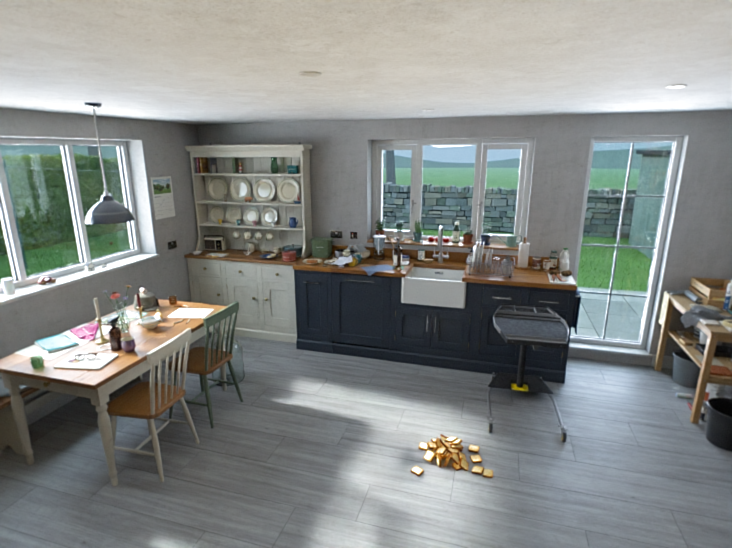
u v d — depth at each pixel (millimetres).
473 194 4654
